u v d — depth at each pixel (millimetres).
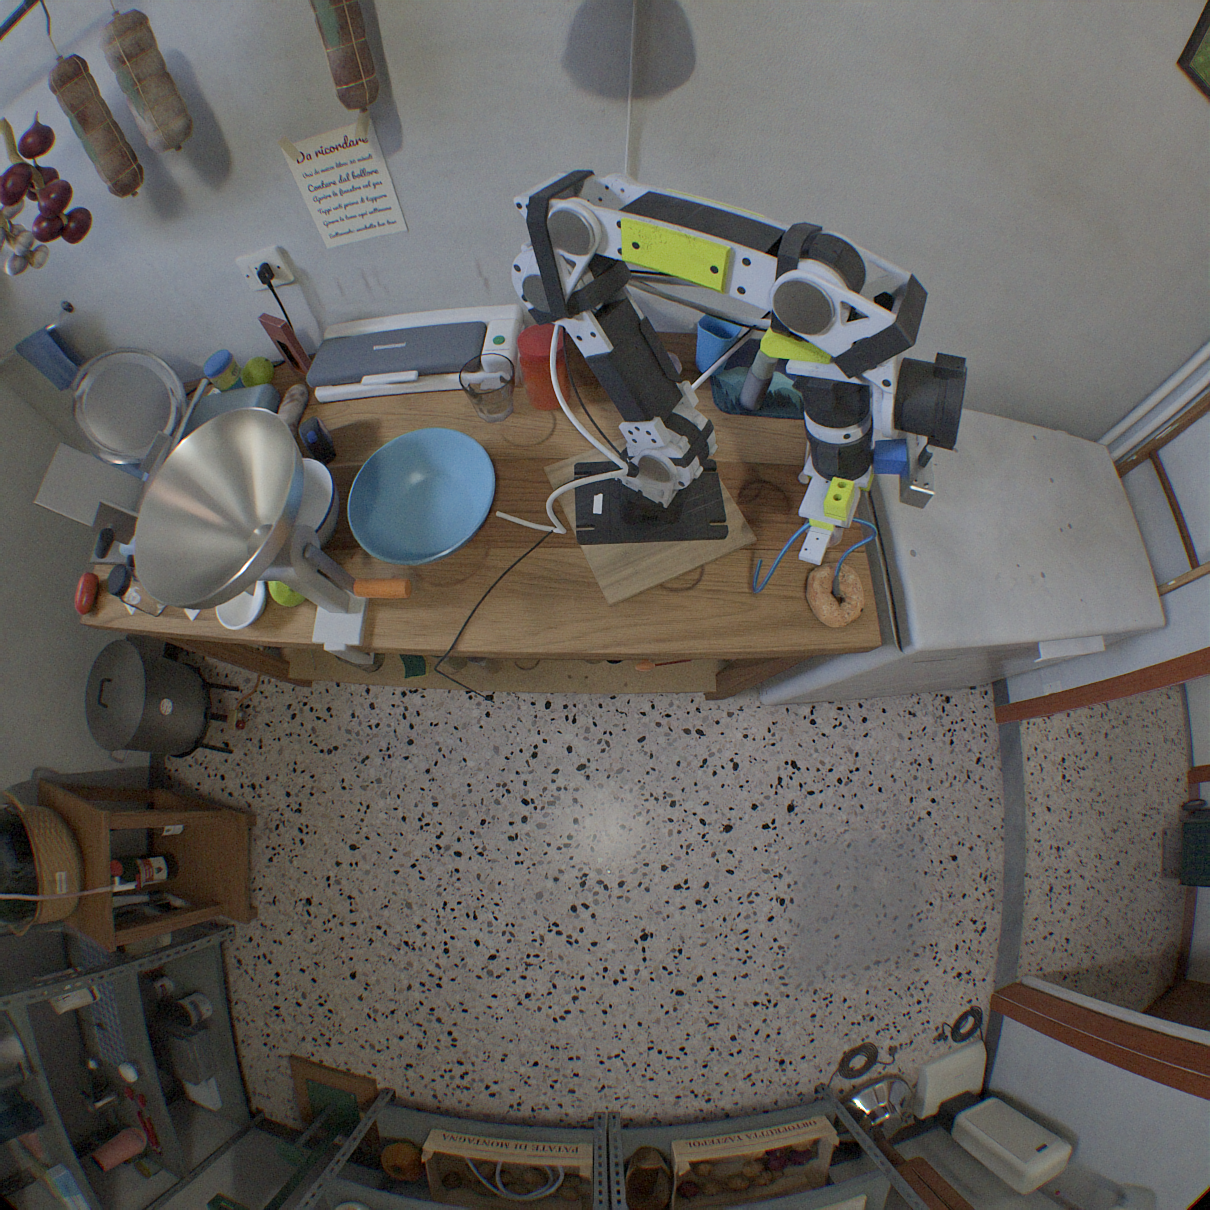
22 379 627
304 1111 841
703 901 1241
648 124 465
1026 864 1206
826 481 412
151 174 373
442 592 646
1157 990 811
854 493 386
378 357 704
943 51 275
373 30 299
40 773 742
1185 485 645
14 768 649
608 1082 1008
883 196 516
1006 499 756
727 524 676
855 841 1292
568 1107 965
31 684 766
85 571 1012
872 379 281
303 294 690
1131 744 1332
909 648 681
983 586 690
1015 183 416
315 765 1357
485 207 586
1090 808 1254
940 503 745
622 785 1369
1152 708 1382
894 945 1150
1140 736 1340
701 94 417
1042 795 1297
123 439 549
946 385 267
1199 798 1113
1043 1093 564
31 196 223
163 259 527
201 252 544
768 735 1420
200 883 1108
